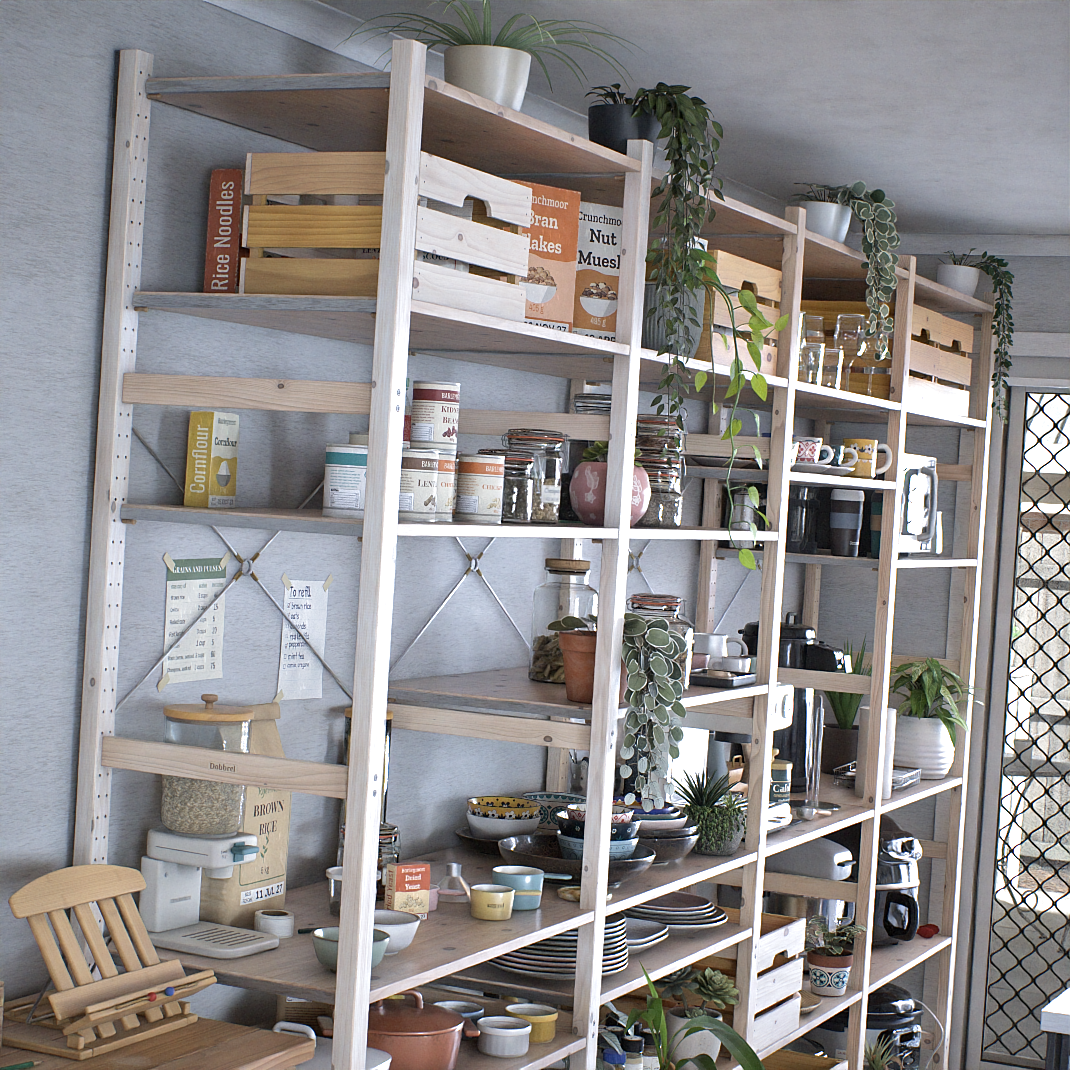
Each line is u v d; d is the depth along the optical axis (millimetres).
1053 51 3805
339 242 3317
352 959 3164
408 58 3136
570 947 4035
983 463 6212
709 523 5653
